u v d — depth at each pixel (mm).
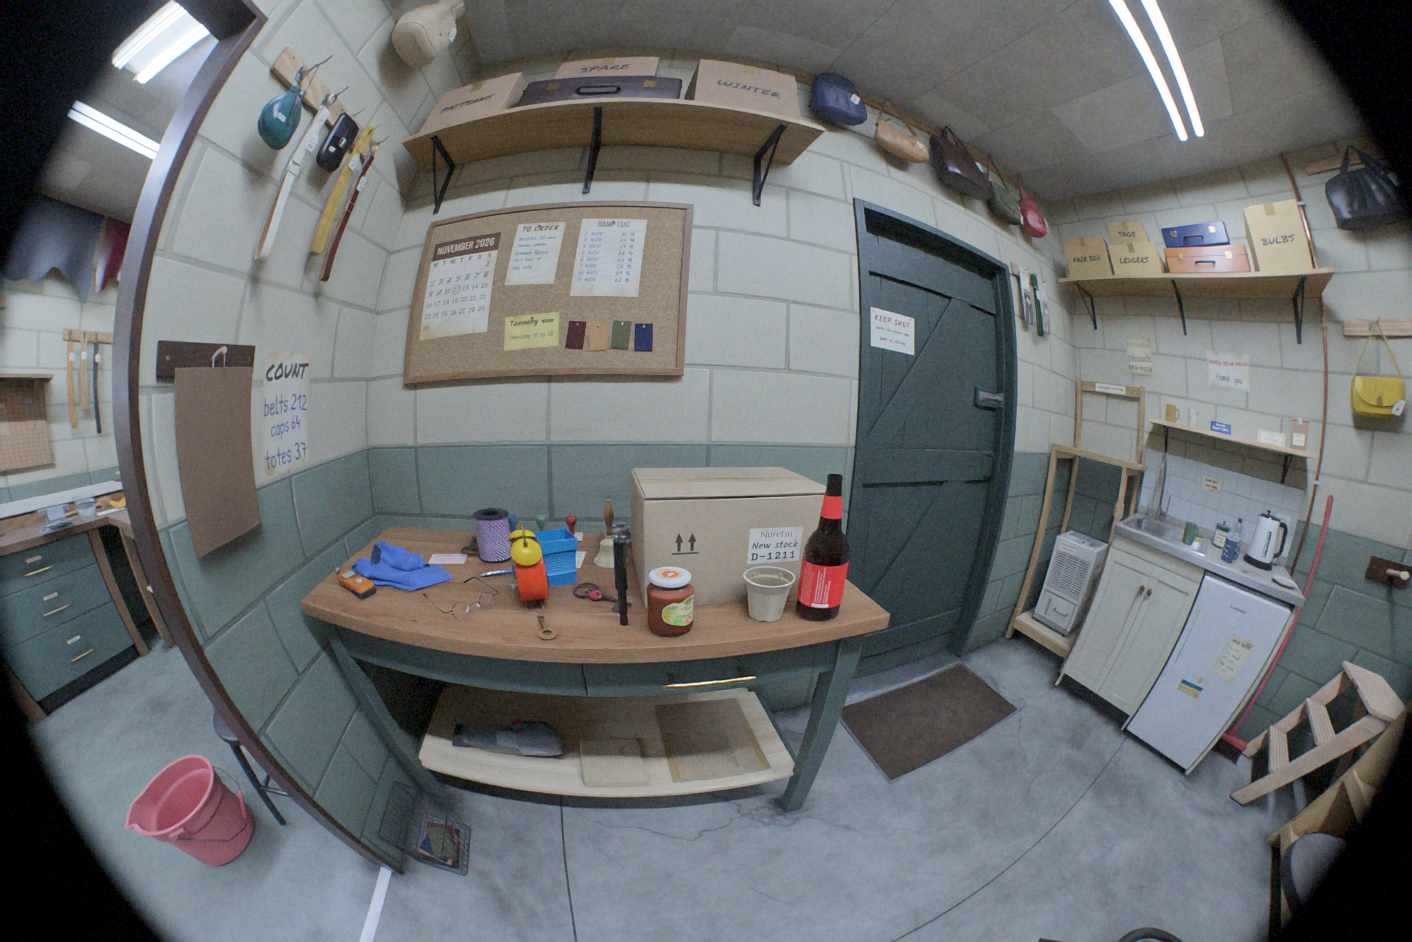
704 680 711
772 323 1194
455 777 797
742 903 482
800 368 1239
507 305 993
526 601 703
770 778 880
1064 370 1602
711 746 1019
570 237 995
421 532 1009
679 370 1139
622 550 667
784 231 1147
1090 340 1481
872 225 1301
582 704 1172
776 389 1234
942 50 542
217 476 206
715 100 755
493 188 897
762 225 1128
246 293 224
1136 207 687
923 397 1474
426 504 1042
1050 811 467
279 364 411
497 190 903
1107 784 397
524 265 979
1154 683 602
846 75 968
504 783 706
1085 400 1607
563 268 1012
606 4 473
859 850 661
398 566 717
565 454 1129
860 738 1254
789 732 1343
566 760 881
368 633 502
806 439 1285
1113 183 739
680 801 959
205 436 169
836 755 1178
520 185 921
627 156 981
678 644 649
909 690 1525
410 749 618
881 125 1018
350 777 348
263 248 205
